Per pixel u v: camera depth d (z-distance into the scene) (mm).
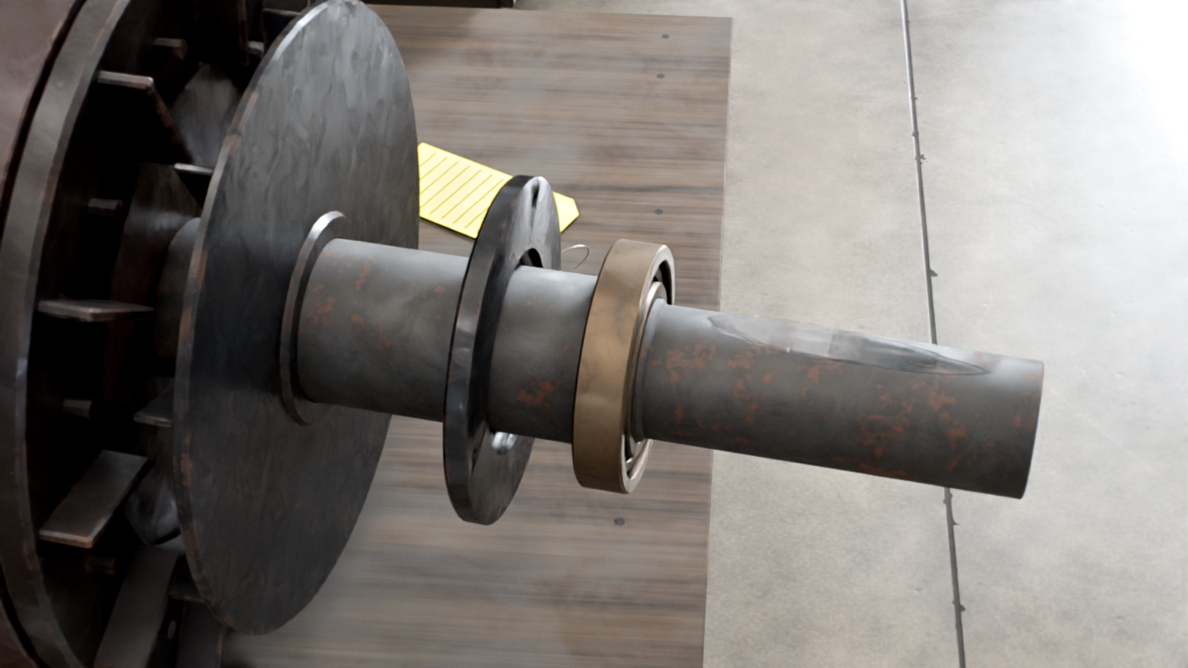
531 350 916
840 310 1546
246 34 903
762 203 1659
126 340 927
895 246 1610
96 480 852
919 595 1309
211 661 995
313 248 941
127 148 851
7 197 791
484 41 1596
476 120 1505
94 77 808
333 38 935
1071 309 1544
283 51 871
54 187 789
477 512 928
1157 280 1572
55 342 810
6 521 813
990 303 1551
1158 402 1457
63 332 816
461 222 1399
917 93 1791
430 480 1195
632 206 1416
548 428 933
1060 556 1335
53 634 857
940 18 1895
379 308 932
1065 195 1664
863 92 1793
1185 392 1466
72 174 802
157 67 869
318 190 947
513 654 1086
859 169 1697
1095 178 1683
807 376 900
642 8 1915
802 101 1782
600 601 1116
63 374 822
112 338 911
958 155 1712
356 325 932
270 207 885
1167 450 1416
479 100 1527
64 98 799
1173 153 1712
